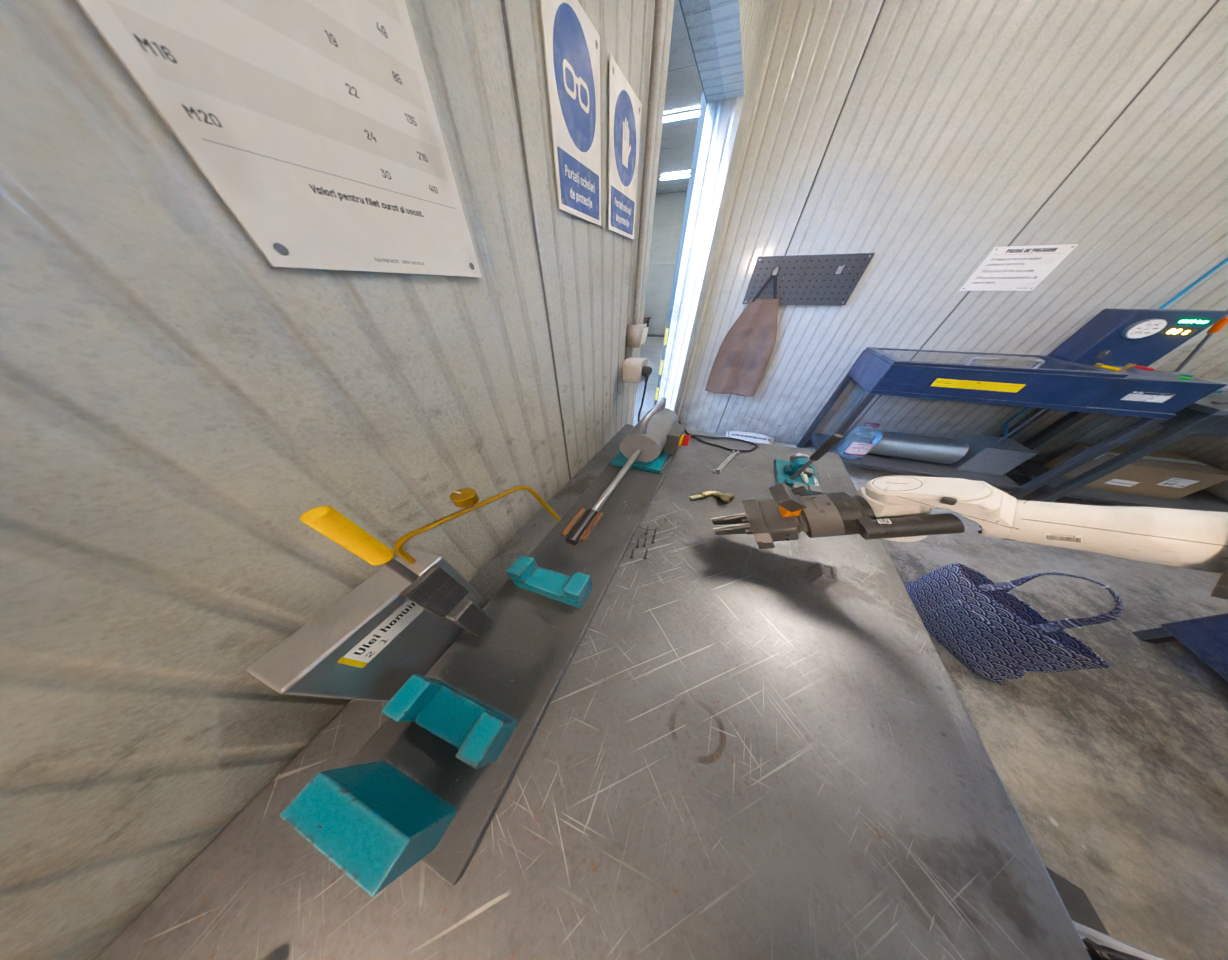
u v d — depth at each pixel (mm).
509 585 464
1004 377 1370
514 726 307
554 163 385
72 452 154
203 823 266
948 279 1547
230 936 220
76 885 207
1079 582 1340
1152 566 1418
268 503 234
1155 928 612
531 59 314
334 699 350
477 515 485
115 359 157
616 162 510
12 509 145
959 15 1067
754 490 714
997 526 326
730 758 304
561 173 400
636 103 507
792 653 392
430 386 331
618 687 358
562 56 342
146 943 218
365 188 222
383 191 233
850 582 488
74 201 135
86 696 184
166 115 146
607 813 272
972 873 244
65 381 147
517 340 435
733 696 350
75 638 174
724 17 837
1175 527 251
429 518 392
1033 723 902
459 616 336
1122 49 1018
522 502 607
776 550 548
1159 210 1210
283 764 318
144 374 166
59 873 198
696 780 290
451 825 255
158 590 197
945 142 1261
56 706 175
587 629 420
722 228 1686
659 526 604
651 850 254
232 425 203
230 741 265
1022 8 1024
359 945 217
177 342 172
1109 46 1022
